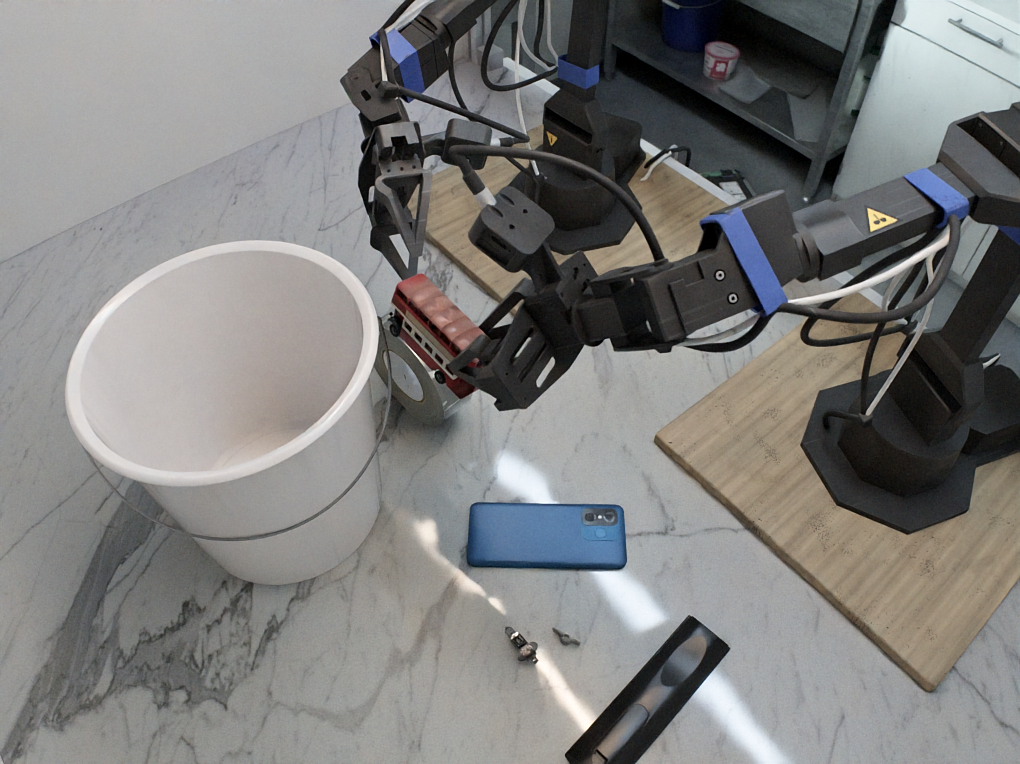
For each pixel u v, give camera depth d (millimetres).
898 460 783
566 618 763
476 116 769
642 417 921
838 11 2109
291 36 1207
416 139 677
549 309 556
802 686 714
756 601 771
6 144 1008
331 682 722
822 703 703
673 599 775
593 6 891
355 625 759
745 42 2959
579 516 827
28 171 1055
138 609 765
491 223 517
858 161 2429
